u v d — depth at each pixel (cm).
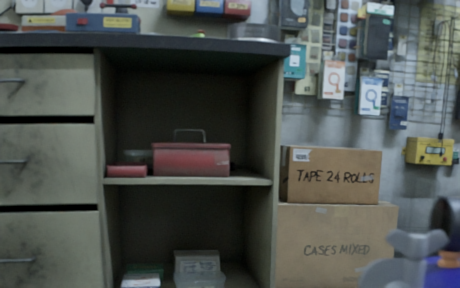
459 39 178.0
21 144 108.1
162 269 151.2
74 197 115.0
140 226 167.7
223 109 162.5
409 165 189.3
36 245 116.1
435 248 48.6
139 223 167.3
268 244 136.7
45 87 105.6
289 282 169.1
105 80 121.2
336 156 160.8
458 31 176.9
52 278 119.5
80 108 109.1
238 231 177.1
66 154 111.5
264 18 159.3
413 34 173.4
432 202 196.7
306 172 160.3
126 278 140.1
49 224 115.4
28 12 137.1
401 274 48.9
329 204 164.7
